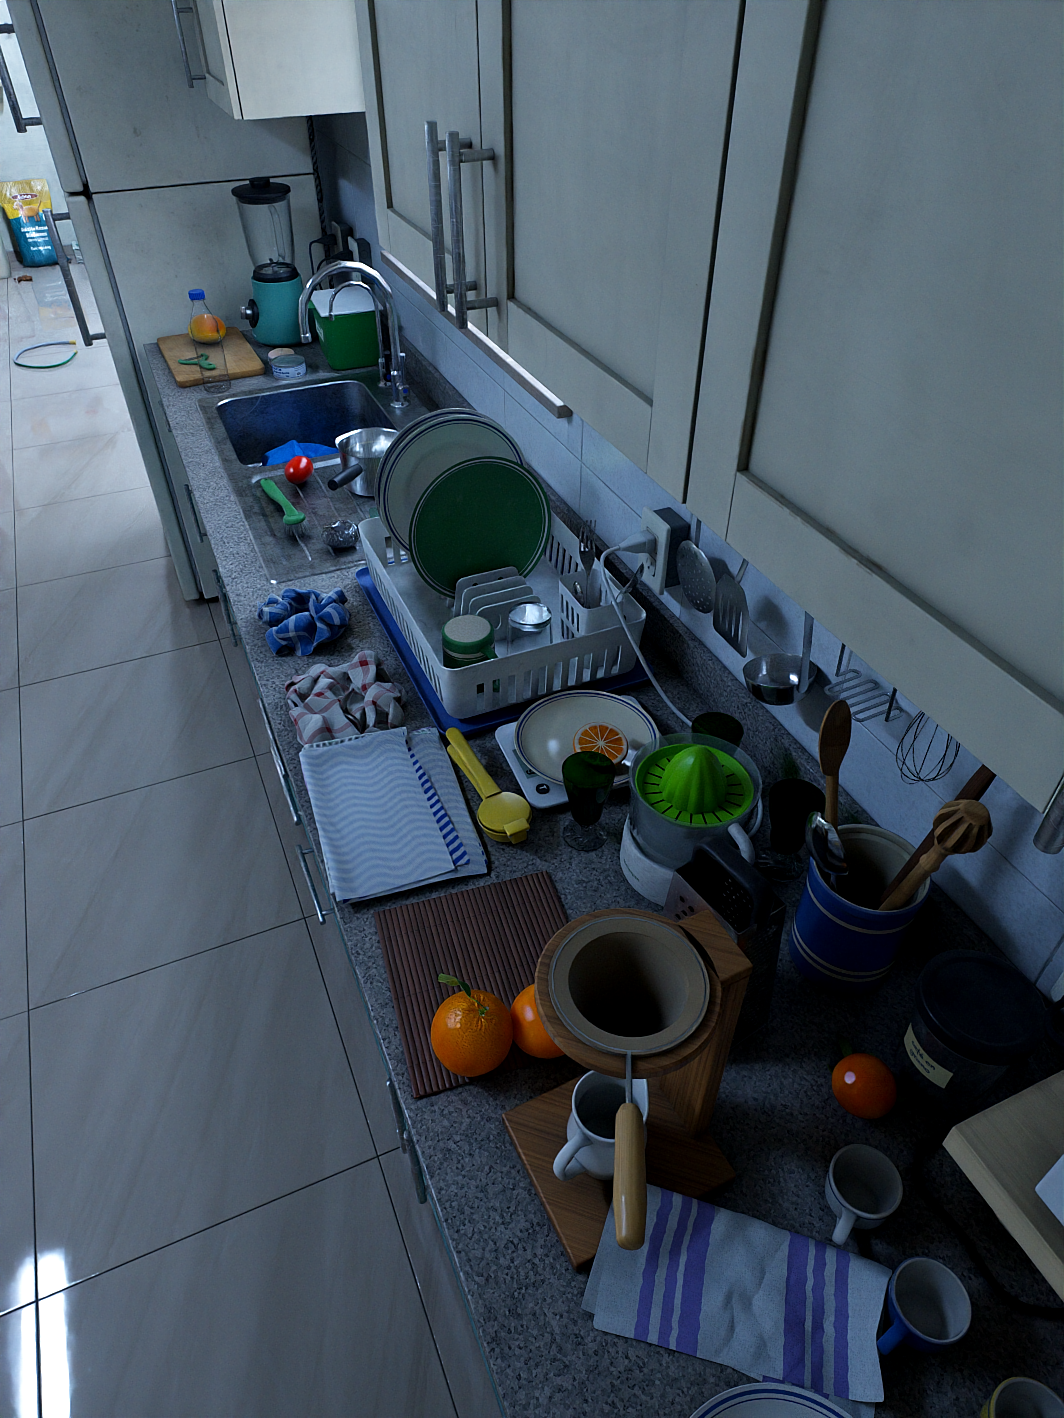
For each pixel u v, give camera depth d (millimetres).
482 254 923
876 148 450
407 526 1524
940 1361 748
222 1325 1548
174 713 2735
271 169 2448
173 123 2303
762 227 530
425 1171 864
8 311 5522
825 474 549
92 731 2677
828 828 824
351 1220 1672
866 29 437
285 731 1329
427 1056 945
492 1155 874
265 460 2237
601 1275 789
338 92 2055
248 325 2658
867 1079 861
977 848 780
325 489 1895
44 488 3812
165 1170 1740
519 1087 924
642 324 694
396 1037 966
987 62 386
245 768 2558
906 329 463
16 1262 1622
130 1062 1904
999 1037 815
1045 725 440
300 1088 1860
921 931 1047
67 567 3350
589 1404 728
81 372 4779
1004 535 442
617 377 744
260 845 2346
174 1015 1985
